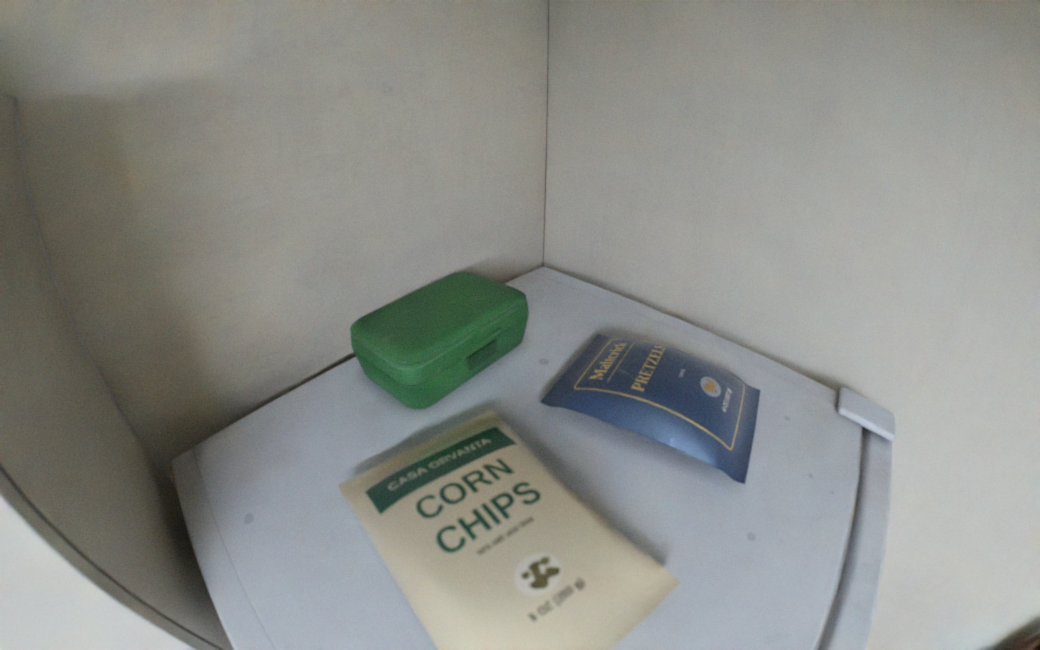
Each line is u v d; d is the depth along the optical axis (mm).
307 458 372
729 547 289
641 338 556
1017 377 247
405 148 512
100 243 251
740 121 461
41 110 127
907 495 451
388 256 574
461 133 570
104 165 222
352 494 319
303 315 503
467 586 225
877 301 421
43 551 85
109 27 145
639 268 711
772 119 426
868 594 219
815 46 322
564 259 828
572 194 738
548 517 267
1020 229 194
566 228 787
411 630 240
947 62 185
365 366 458
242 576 254
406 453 364
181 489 315
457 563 237
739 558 278
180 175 301
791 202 465
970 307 300
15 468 85
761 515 311
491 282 531
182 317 365
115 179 240
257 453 371
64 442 158
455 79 512
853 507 312
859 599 218
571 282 701
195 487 321
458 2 440
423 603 226
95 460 202
